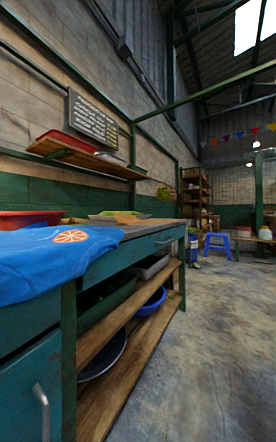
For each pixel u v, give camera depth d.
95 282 0.349
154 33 2.424
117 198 1.414
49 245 0.276
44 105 0.872
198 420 0.501
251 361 0.695
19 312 0.225
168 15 2.549
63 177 0.963
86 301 0.534
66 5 0.999
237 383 0.608
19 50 0.772
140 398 0.560
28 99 0.803
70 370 0.310
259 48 3.406
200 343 0.790
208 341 0.802
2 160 0.708
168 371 0.654
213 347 0.767
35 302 0.243
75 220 0.811
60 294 0.279
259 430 0.478
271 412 0.520
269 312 1.025
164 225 0.696
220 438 0.462
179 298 1.016
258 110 5.002
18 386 0.222
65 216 0.971
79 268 0.291
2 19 0.716
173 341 0.803
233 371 0.653
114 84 1.401
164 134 2.435
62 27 0.973
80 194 1.069
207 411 0.524
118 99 1.448
